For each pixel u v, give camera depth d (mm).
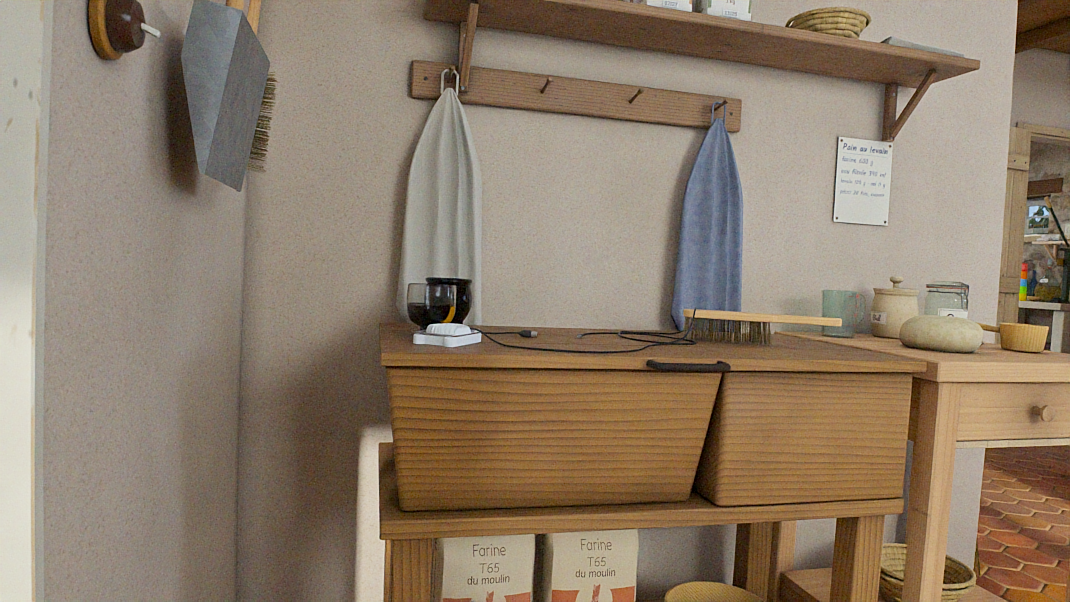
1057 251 6208
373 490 1489
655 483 1089
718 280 1592
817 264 1722
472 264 1447
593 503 1071
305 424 1447
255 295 1409
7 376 525
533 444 1027
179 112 899
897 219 1774
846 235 1739
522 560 1242
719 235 1586
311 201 1425
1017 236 4352
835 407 1132
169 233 879
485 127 1505
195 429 1050
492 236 1522
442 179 1419
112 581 717
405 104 1461
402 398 967
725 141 1577
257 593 1443
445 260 1436
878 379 1150
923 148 1783
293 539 1455
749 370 1073
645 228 1606
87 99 611
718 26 1391
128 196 728
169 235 880
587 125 1560
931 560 1209
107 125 660
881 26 1730
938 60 1521
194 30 775
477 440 1005
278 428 1434
